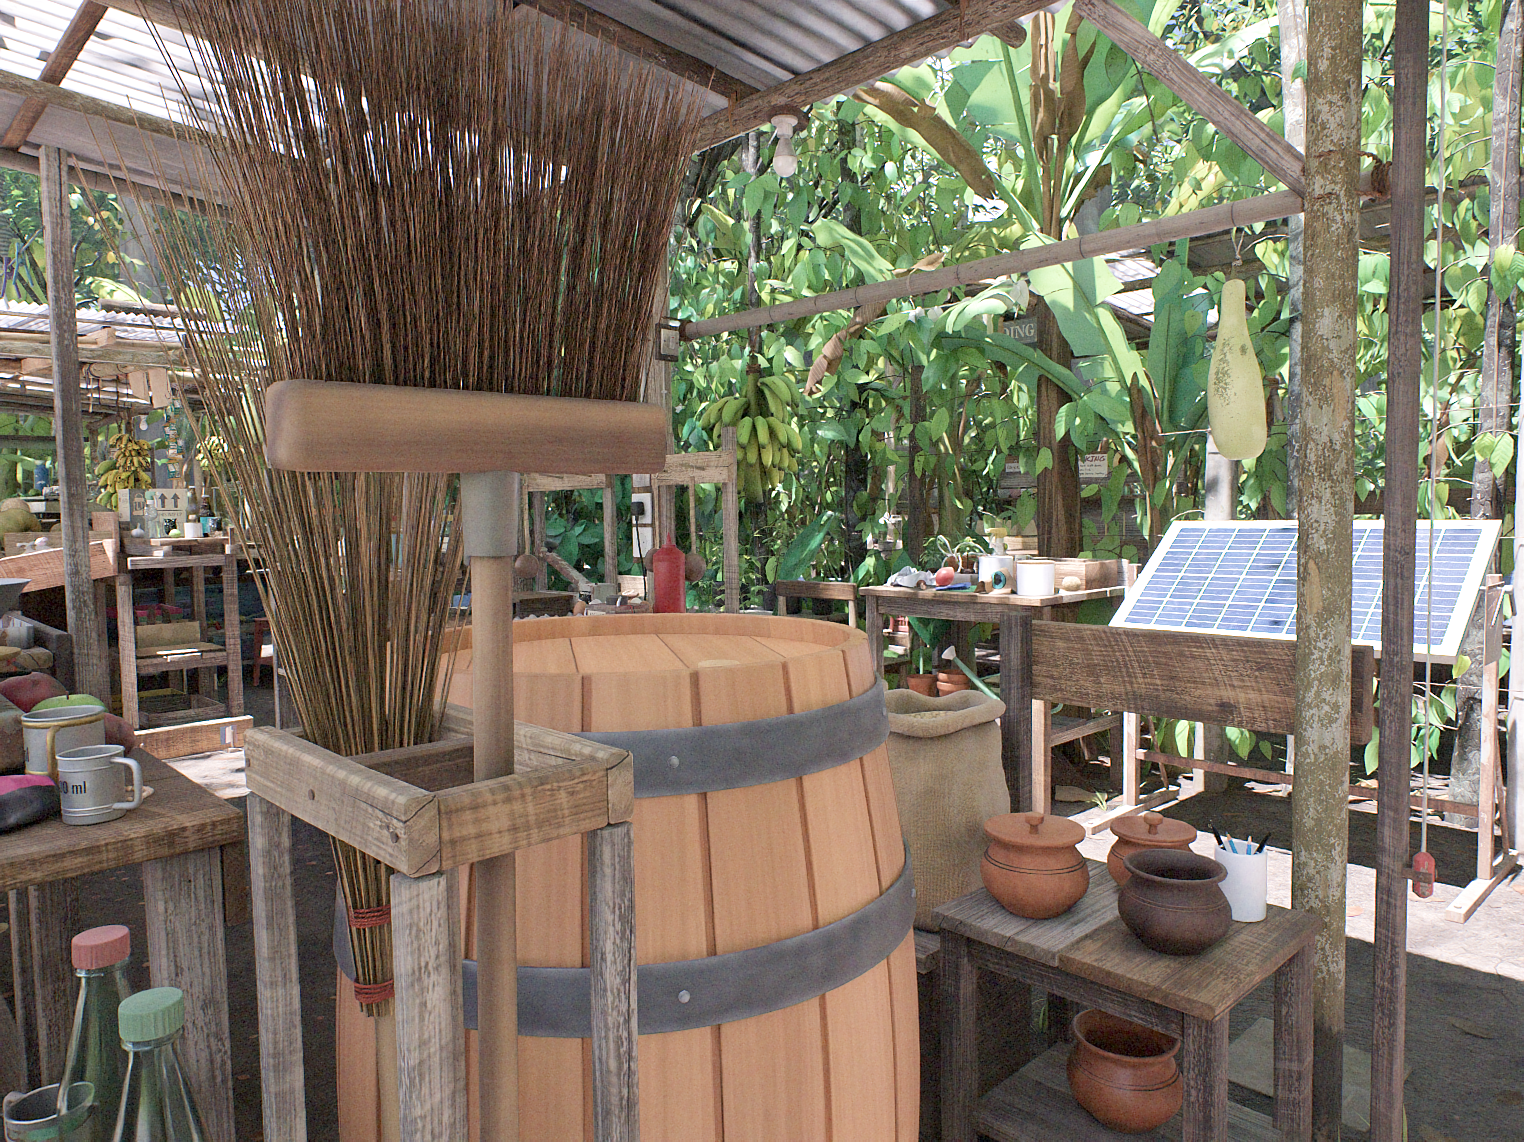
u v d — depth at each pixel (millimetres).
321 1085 1969
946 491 4845
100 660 4943
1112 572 3817
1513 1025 2118
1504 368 3213
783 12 2322
